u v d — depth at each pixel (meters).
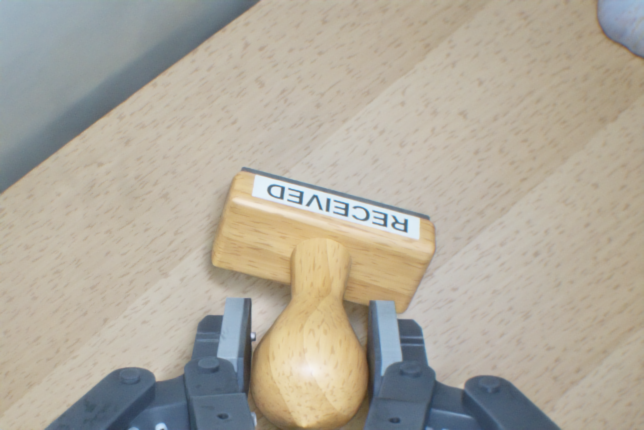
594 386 0.445
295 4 0.460
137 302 0.463
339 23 0.458
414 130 0.454
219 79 0.462
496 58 0.452
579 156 0.448
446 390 0.275
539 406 0.447
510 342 0.449
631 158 0.446
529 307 0.449
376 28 0.457
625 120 0.447
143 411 0.270
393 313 0.303
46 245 0.467
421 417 0.245
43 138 0.478
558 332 0.447
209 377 0.273
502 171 0.451
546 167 0.449
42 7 0.353
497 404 0.259
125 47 0.440
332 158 0.457
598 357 0.446
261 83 0.461
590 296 0.446
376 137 0.456
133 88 0.497
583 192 0.448
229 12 0.487
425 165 0.454
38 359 0.467
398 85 0.455
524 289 0.449
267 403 0.300
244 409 0.250
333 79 0.458
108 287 0.464
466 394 0.265
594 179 0.447
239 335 0.294
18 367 0.467
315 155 0.458
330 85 0.458
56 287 0.466
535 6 0.451
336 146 0.457
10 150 0.463
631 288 0.445
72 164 0.467
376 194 0.455
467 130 0.452
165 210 0.463
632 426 0.444
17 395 0.467
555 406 0.447
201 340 0.301
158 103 0.464
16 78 0.394
